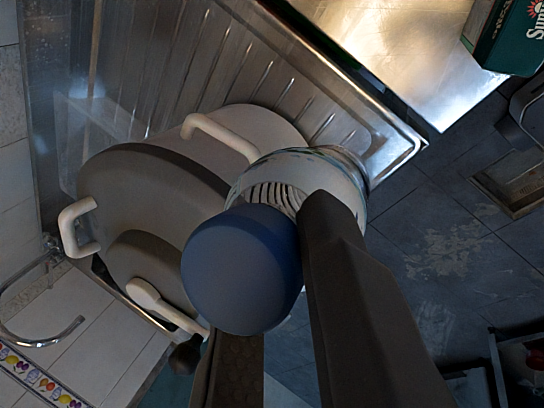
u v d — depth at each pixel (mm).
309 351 2662
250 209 79
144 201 323
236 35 477
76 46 614
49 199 927
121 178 320
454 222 1430
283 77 486
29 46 545
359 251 61
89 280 1393
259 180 105
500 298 1565
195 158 328
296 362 2879
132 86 623
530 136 927
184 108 602
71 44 617
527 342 1484
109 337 1304
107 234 396
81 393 1151
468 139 1205
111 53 596
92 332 1283
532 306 1515
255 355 87
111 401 1184
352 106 462
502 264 1452
